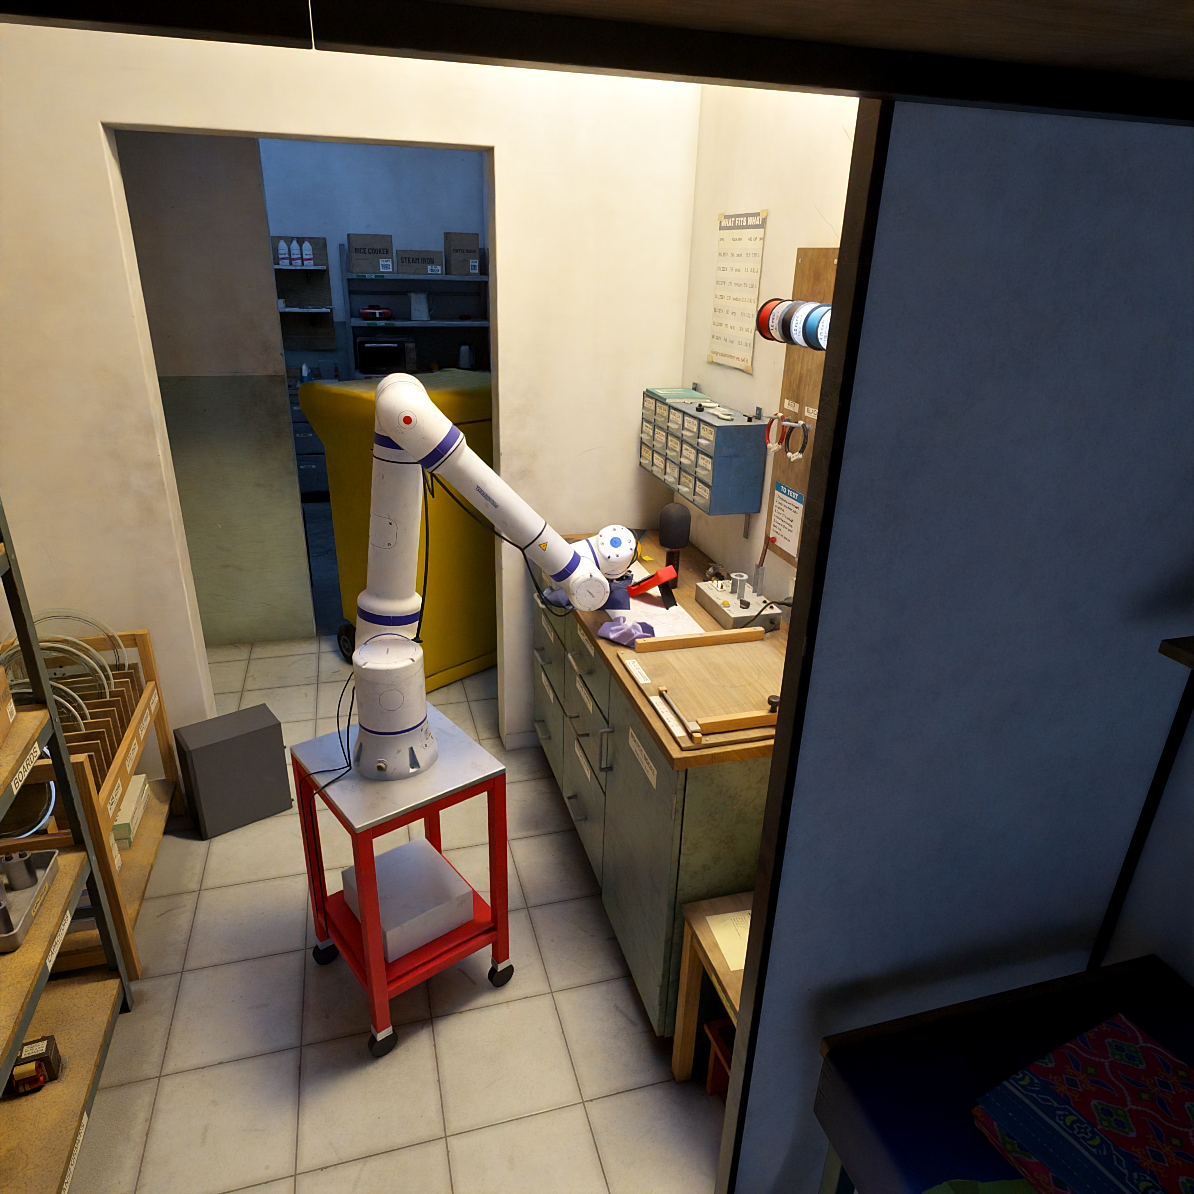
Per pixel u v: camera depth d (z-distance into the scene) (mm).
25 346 2308
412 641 1918
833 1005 1225
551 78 2410
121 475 2502
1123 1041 1086
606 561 2065
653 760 1824
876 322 818
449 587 3580
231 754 2682
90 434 2437
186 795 2787
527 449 2820
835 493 868
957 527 944
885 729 1036
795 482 2140
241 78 2209
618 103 2485
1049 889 1262
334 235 6185
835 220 1911
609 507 2987
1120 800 1225
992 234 816
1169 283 896
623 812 2090
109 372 2389
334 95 2281
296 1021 2099
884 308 814
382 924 1986
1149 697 1153
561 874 2620
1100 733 1154
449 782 1887
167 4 525
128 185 3246
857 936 1178
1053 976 1358
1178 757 1202
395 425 1684
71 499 2490
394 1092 1928
